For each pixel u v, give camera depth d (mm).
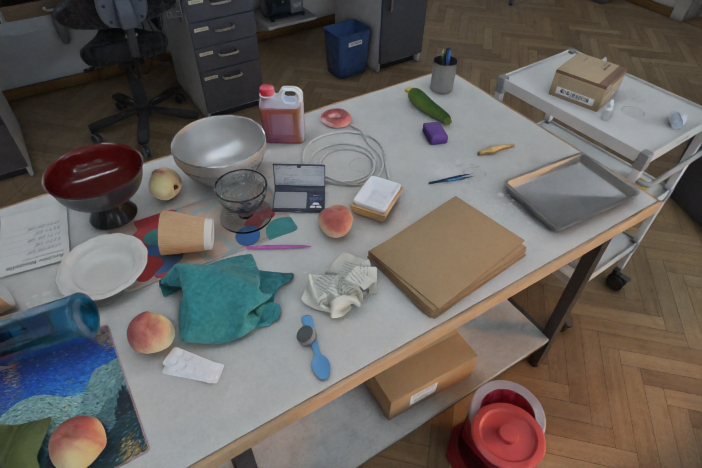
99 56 2516
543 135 1502
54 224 1196
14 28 2912
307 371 933
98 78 3449
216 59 2829
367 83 3465
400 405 1503
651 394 1835
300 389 908
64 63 3293
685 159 1560
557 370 1901
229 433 849
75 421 784
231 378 921
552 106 1617
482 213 1207
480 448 1357
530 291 2172
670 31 4152
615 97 1668
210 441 839
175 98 3220
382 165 1377
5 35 2910
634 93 1689
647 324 2056
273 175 1350
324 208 1242
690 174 2470
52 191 1113
